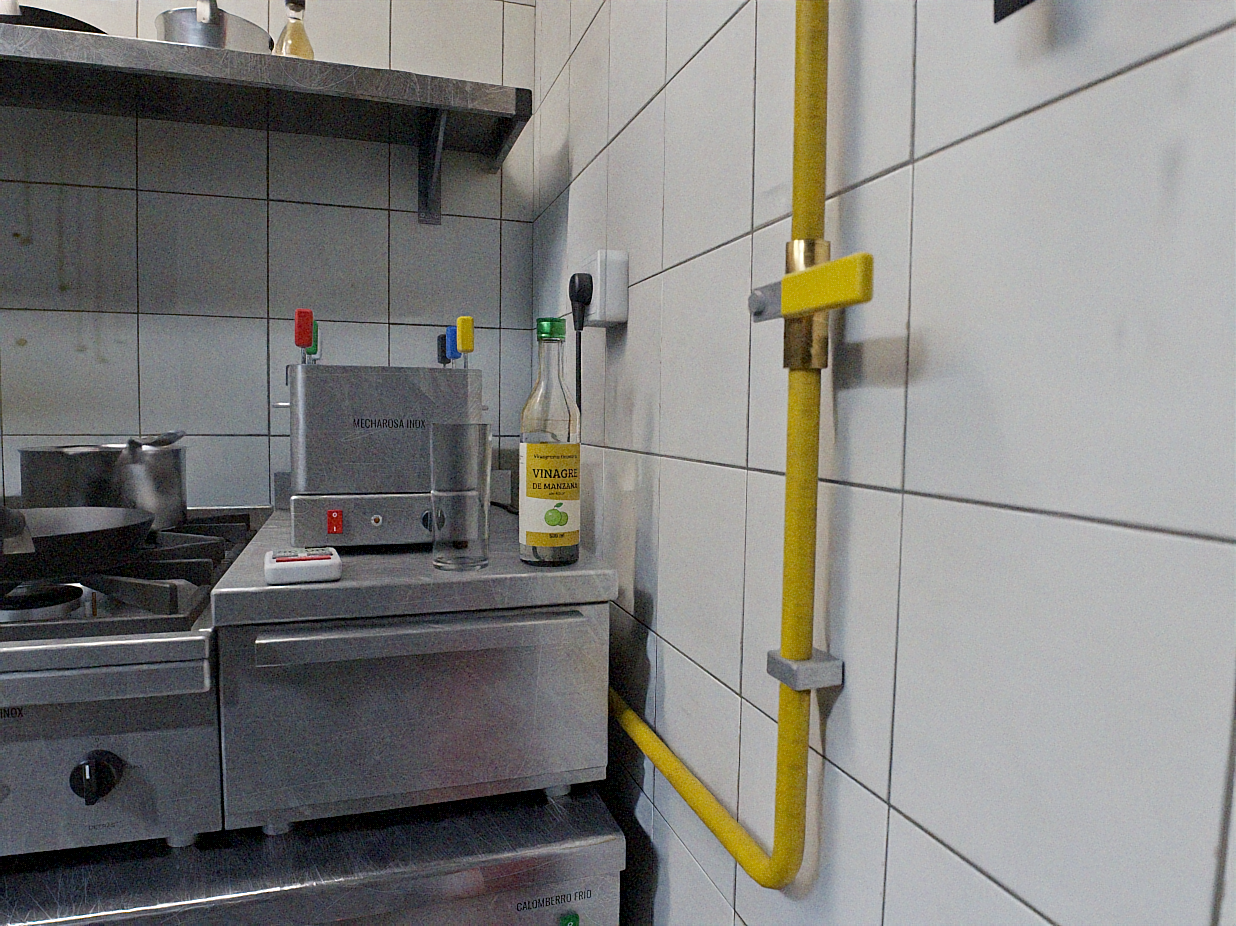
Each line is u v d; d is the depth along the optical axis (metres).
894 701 0.480
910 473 0.464
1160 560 0.316
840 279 0.419
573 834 0.811
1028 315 0.380
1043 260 0.371
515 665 0.810
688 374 0.774
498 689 0.805
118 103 1.155
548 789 0.894
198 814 0.735
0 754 0.678
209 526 1.088
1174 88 0.307
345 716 0.757
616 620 0.994
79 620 0.689
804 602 0.524
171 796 0.727
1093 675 0.346
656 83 0.847
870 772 0.501
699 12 0.740
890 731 0.483
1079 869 0.352
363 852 0.768
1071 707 0.357
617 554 0.988
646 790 0.895
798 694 0.528
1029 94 0.376
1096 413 0.344
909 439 0.464
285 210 1.301
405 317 1.376
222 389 1.288
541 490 0.817
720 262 0.704
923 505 0.453
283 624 0.734
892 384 0.479
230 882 0.710
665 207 0.826
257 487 1.316
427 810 0.854
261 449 1.314
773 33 0.609
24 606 0.748
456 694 0.792
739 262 0.670
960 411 0.425
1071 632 0.357
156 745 0.720
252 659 0.726
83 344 1.218
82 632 0.689
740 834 0.612
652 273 0.864
